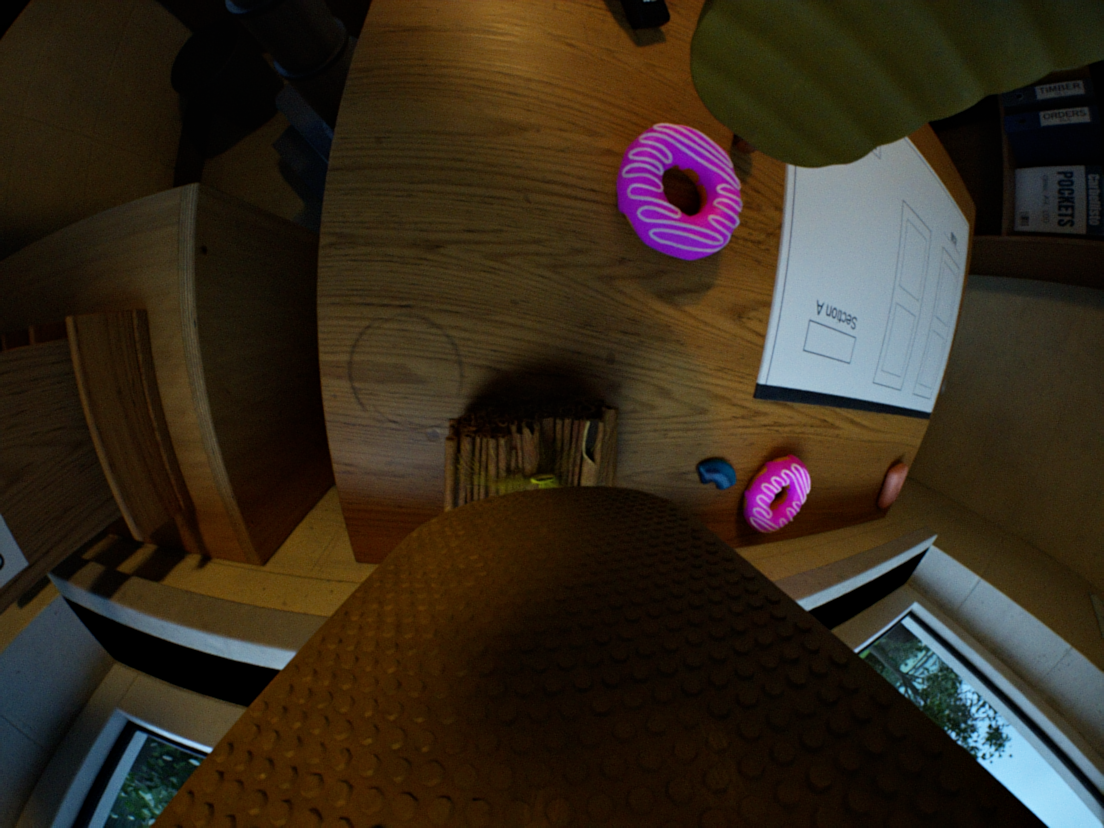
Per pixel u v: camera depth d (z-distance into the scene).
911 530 0.464
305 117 0.412
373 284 0.173
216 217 0.117
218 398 0.160
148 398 0.122
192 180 0.443
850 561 0.312
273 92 0.411
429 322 0.193
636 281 0.212
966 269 0.293
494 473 0.177
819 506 0.392
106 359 0.082
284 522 0.253
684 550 0.069
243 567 0.202
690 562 0.064
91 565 0.092
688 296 0.224
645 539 0.077
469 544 0.083
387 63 0.107
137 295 0.099
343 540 0.280
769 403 0.286
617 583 0.060
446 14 0.097
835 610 0.314
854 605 0.343
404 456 0.226
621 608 0.051
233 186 0.541
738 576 0.055
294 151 0.500
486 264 0.186
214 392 0.155
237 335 0.171
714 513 0.330
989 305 0.535
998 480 0.545
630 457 0.272
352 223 0.152
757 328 0.249
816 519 0.404
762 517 0.306
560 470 0.196
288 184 0.612
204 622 0.122
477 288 0.191
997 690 0.182
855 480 0.398
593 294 0.210
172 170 0.354
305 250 0.236
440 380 0.210
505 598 0.056
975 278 0.564
